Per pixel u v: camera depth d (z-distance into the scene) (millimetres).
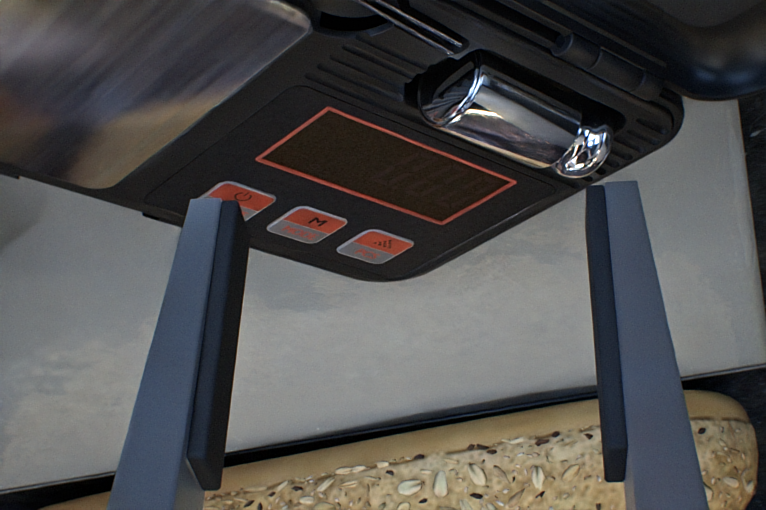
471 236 270
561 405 388
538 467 375
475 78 211
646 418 121
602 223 137
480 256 302
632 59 216
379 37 204
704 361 377
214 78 206
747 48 226
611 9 213
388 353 353
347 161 239
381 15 197
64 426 388
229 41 197
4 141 218
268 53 201
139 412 127
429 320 334
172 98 210
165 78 205
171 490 121
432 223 263
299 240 266
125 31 193
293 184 245
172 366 130
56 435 395
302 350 347
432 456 387
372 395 383
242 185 244
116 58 199
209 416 127
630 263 132
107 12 189
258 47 199
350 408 392
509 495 377
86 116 213
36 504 462
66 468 426
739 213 291
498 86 213
